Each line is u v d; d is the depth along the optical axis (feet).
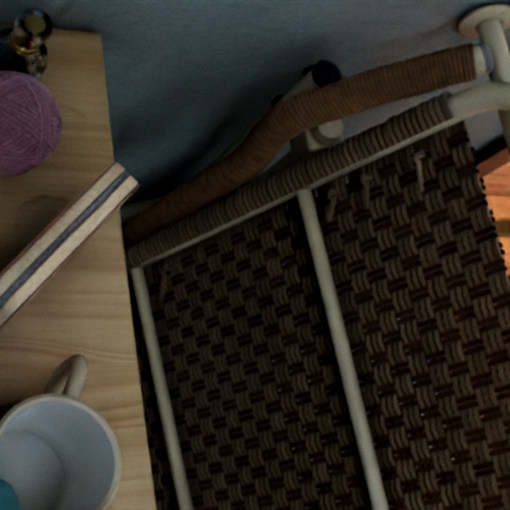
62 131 2.239
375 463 2.538
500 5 2.524
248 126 3.124
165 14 2.369
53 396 1.701
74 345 2.091
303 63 2.744
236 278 2.942
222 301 2.969
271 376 2.846
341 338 2.613
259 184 2.816
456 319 2.454
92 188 1.844
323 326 2.716
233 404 2.937
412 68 2.446
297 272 2.787
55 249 1.760
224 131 3.134
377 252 2.615
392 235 2.581
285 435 2.808
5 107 1.955
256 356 2.875
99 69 2.340
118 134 3.029
